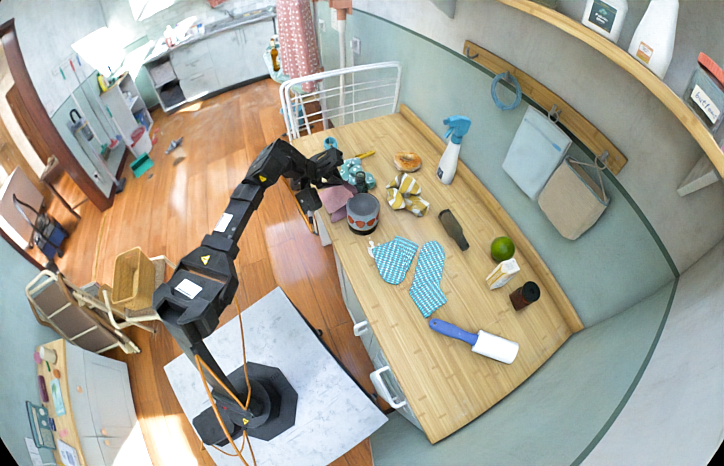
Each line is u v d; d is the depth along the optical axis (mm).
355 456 917
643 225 296
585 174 400
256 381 476
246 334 612
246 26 2331
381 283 625
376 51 1051
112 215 1745
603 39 153
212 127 2434
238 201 393
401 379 492
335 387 545
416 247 678
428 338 545
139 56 2161
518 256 663
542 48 385
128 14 1599
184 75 2400
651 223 276
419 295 595
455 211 754
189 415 455
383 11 851
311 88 979
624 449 73
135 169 2103
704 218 147
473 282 623
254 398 452
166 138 2393
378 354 741
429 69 783
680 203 201
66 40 803
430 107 874
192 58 2301
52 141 962
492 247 633
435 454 354
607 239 393
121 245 1563
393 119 1027
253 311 651
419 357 520
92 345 864
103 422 535
